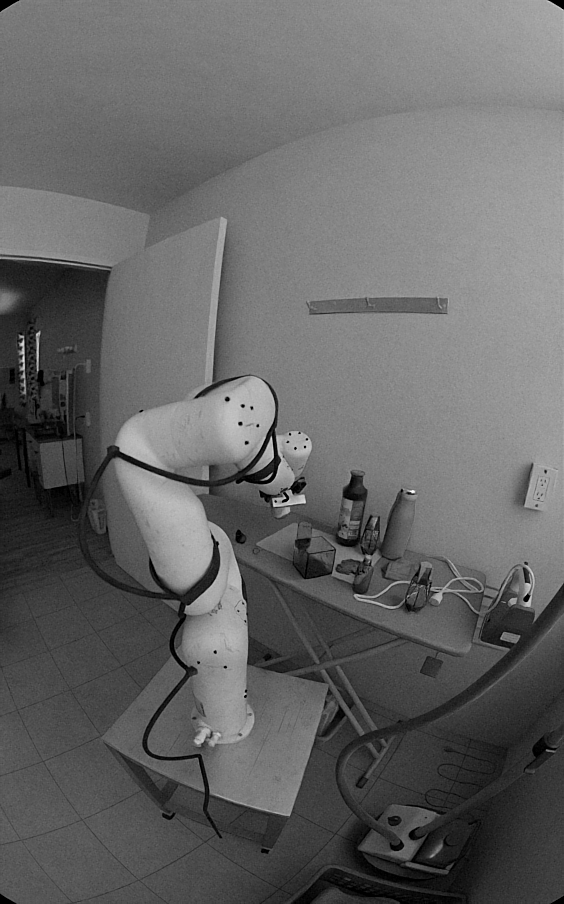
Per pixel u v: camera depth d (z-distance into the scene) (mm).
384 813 507
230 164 1177
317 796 673
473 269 732
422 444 923
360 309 971
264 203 1131
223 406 344
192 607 363
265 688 577
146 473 343
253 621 1522
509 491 772
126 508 1789
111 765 671
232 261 1284
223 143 993
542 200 528
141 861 295
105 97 532
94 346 2341
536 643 282
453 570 798
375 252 904
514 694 744
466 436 836
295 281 1108
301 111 765
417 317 869
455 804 533
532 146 463
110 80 444
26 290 3371
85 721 833
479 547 840
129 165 1070
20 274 2700
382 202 844
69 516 2640
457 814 302
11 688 825
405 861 285
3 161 659
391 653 1059
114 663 1205
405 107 644
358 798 651
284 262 1123
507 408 751
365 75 512
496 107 462
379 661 1095
